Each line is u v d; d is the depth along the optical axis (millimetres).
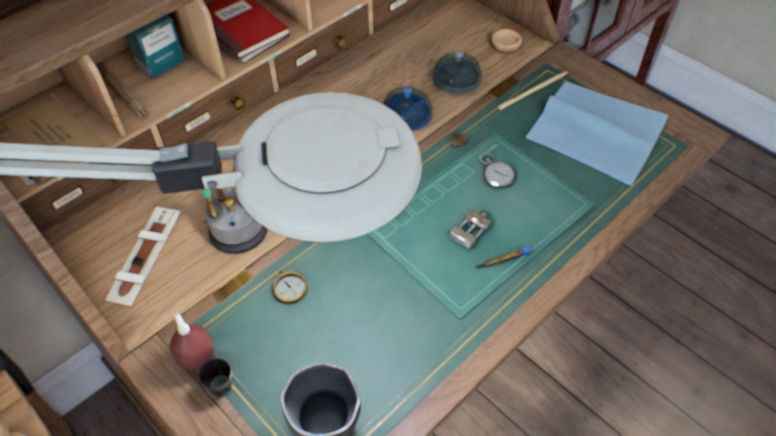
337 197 635
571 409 1641
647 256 1912
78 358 1582
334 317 938
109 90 1105
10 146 611
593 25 1659
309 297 958
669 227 1974
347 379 797
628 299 1827
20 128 1049
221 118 1160
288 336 921
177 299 958
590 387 1675
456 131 1156
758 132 2153
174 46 1116
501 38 1298
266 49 1163
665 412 1635
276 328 928
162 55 1107
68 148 625
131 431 1619
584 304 1819
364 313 942
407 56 1279
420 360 898
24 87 1080
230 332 925
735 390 1667
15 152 610
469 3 1379
